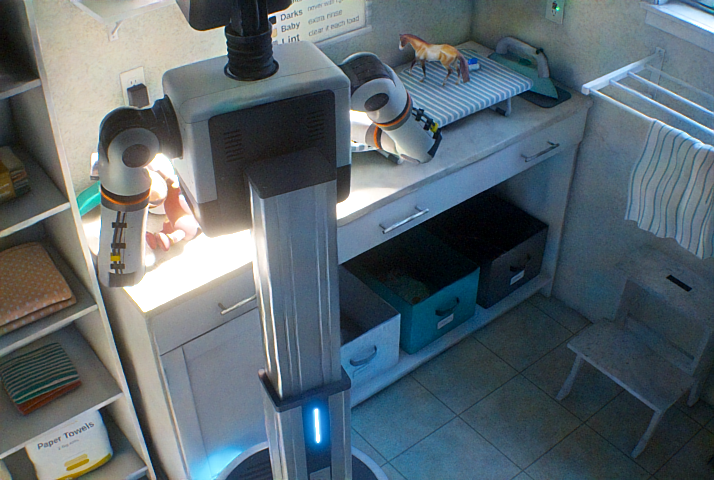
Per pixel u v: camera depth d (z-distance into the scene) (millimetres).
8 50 1733
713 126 2288
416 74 2502
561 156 2818
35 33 1552
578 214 2911
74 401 2203
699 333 2656
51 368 2197
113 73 2132
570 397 2791
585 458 2583
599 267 2933
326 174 1336
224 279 1964
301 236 1389
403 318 2752
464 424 2712
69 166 2191
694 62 2249
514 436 2666
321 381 1642
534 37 2722
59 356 2239
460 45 2923
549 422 2708
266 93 1327
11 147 2009
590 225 2884
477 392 2821
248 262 1988
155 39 2161
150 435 2459
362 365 2668
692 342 2698
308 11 2431
